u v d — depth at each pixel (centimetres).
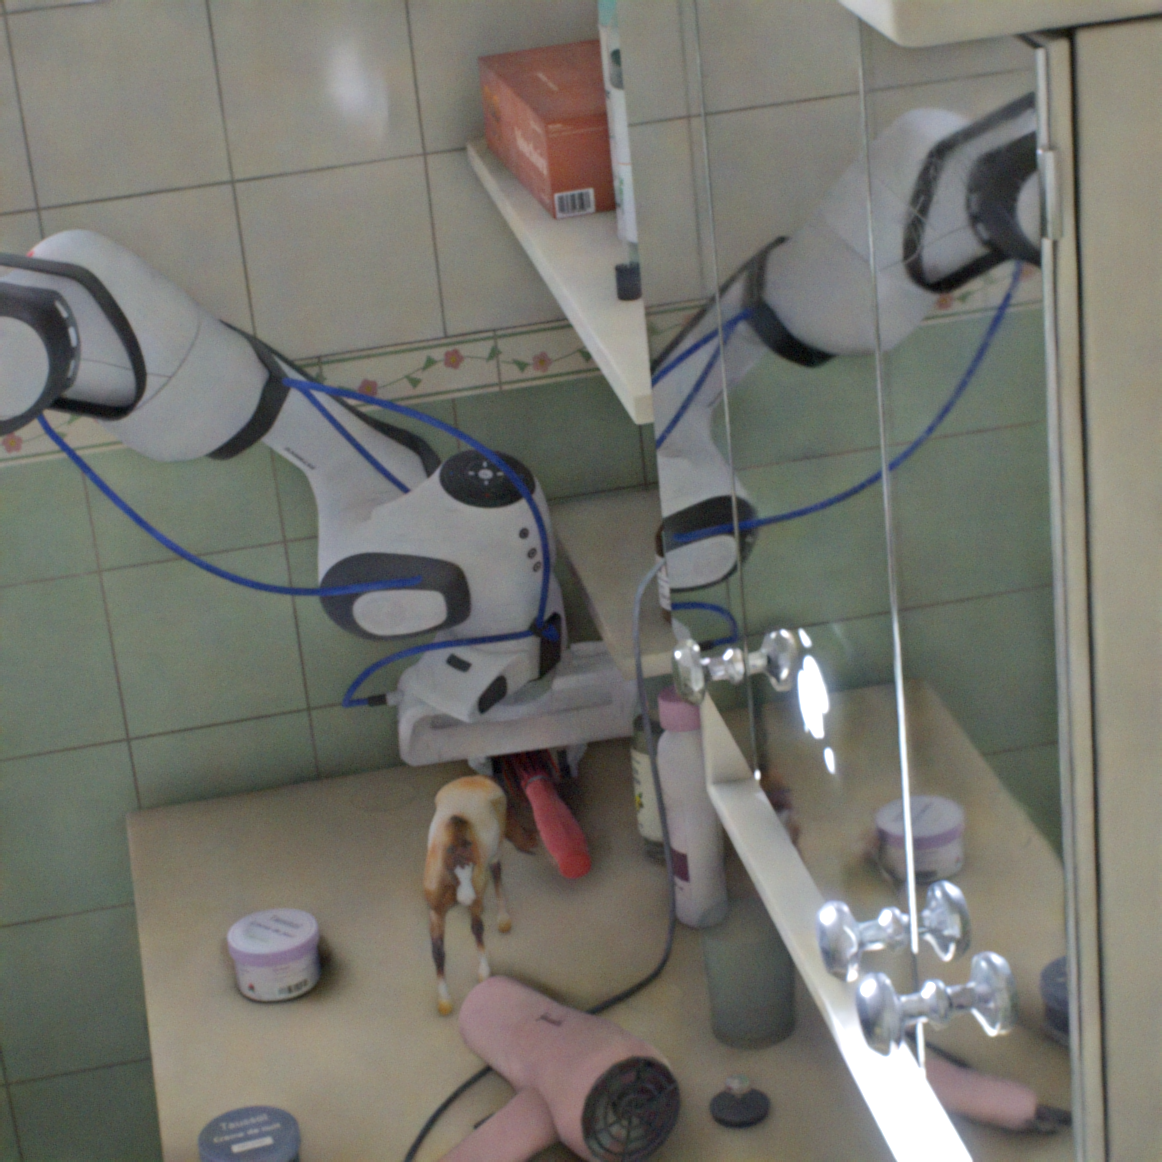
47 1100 256.1
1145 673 97.9
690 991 211.7
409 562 219.8
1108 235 92.0
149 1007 216.9
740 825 169.4
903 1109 141.5
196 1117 202.7
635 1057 189.1
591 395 241.9
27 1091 255.4
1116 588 96.5
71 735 244.2
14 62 223.4
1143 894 101.1
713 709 172.9
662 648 215.3
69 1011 253.4
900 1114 141.2
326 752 249.1
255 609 243.2
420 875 231.5
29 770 244.6
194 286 232.3
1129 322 93.2
